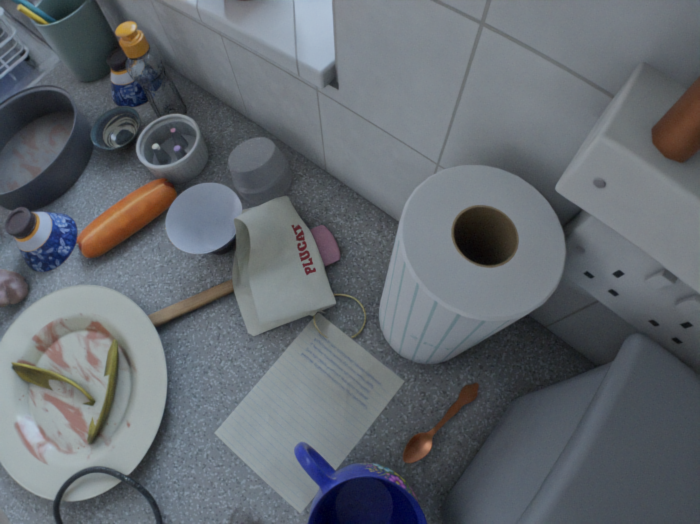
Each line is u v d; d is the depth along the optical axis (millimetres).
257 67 441
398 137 370
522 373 436
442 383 435
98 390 433
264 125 556
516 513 224
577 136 237
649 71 172
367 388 435
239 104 557
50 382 436
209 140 564
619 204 177
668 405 216
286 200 491
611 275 261
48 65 641
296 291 447
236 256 452
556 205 297
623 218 181
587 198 188
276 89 453
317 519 357
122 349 450
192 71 576
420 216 260
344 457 410
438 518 384
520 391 429
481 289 241
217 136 566
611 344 382
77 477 374
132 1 517
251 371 445
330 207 518
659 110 162
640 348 230
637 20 162
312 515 292
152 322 456
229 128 571
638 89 167
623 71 186
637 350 230
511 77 238
